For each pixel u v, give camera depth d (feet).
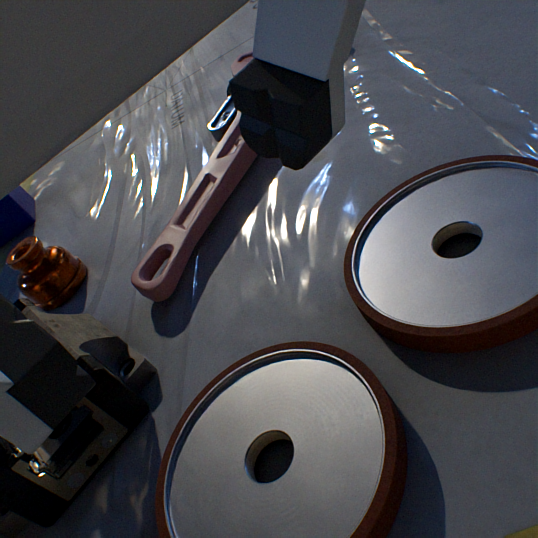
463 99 1.025
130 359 0.945
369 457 0.624
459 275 0.728
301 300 0.887
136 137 1.695
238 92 0.367
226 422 0.757
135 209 1.381
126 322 1.082
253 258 1.019
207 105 1.589
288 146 0.374
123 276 1.200
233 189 1.186
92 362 0.830
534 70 0.980
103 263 1.281
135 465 0.830
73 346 0.876
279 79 0.358
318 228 0.985
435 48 1.190
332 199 1.020
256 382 0.777
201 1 0.202
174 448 0.763
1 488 0.762
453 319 0.689
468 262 0.735
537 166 0.777
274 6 0.353
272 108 0.359
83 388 0.295
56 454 0.854
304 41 0.348
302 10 0.342
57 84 0.171
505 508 0.555
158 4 0.187
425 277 0.753
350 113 1.185
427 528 0.577
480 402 0.637
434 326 0.687
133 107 1.888
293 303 0.892
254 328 0.898
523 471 0.569
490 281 0.699
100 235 1.381
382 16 1.416
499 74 1.022
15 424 0.265
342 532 0.584
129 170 1.557
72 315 1.019
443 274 0.742
